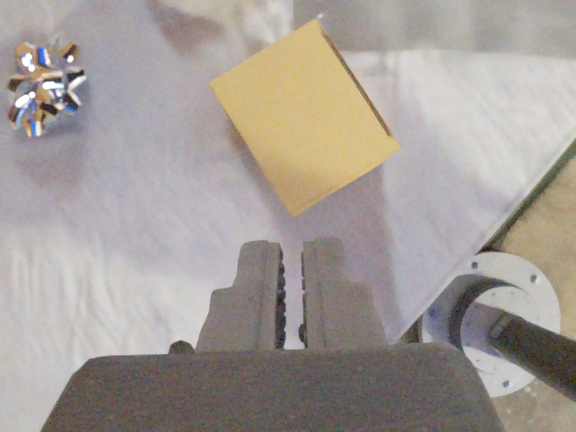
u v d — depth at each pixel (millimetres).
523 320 1097
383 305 489
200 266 487
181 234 484
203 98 471
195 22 463
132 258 486
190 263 486
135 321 492
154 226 483
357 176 436
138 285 489
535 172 476
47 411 502
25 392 500
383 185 478
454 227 482
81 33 464
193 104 471
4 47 465
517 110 470
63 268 487
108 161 477
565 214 1263
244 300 117
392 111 471
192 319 492
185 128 474
